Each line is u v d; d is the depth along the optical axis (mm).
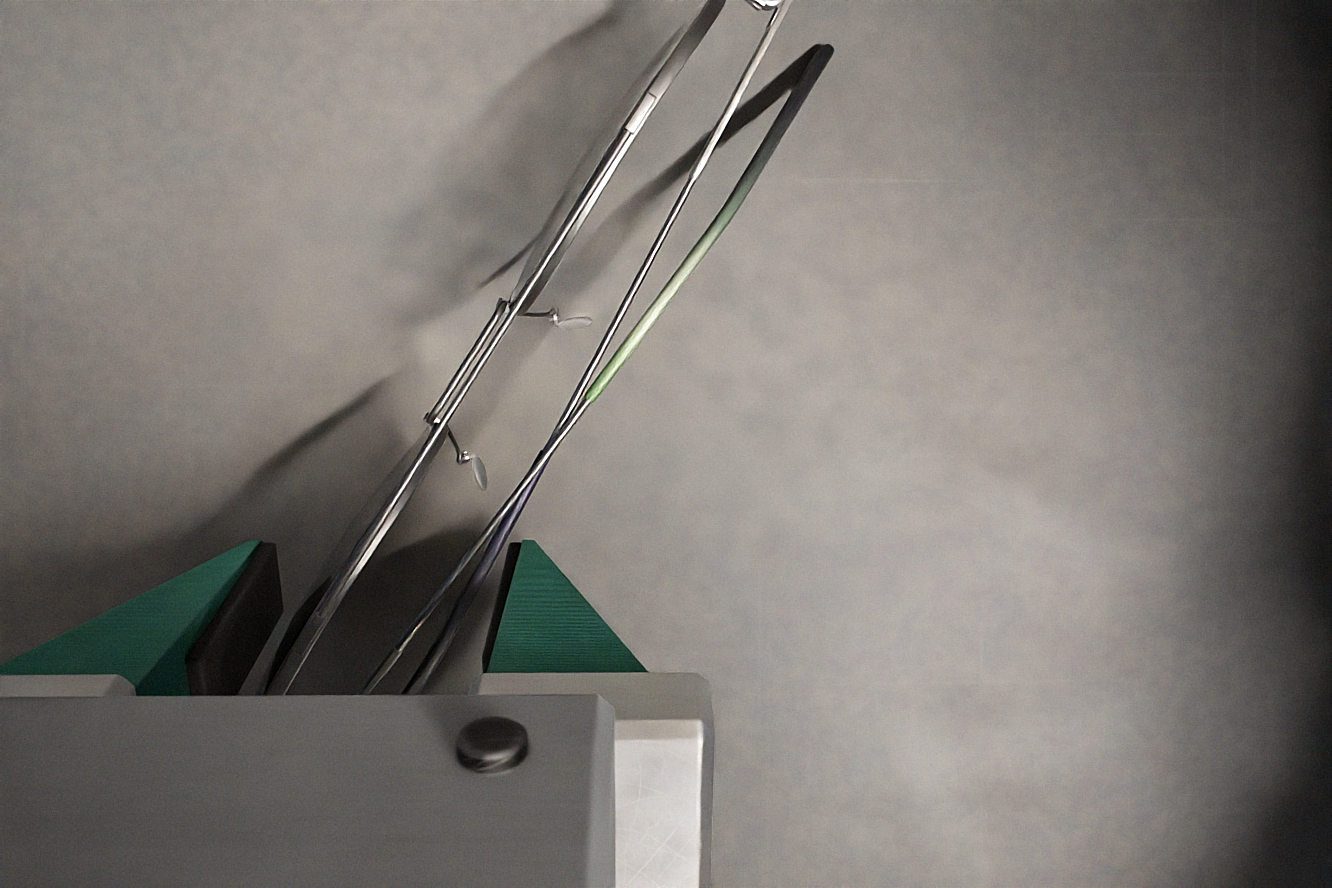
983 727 193
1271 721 195
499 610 157
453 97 189
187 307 188
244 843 91
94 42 187
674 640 191
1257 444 195
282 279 188
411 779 99
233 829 93
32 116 187
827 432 192
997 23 192
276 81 188
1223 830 195
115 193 187
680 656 191
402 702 109
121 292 187
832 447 192
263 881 88
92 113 187
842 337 192
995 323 193
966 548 193
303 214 188
